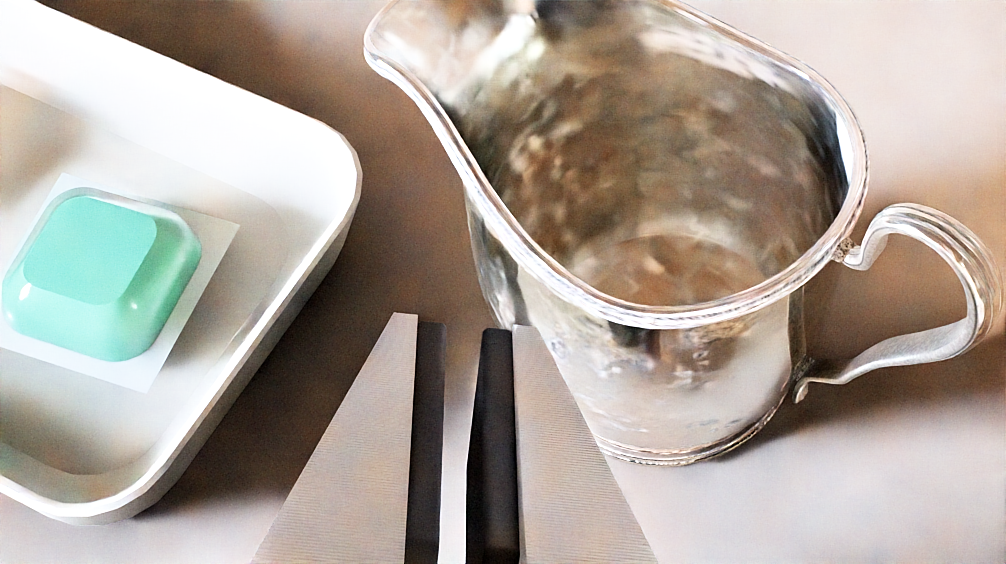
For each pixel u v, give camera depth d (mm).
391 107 554
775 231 501
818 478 488
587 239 512
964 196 524
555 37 470
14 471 501
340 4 574
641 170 506
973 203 522
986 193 523
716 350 436
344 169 521
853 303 511
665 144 500
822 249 424
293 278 503
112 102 555
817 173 475
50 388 516
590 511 130
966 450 488
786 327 442
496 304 458
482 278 460
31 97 563
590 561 124
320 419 509
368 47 445
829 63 548
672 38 470
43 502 479
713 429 469
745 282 508
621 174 506
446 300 523
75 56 556
